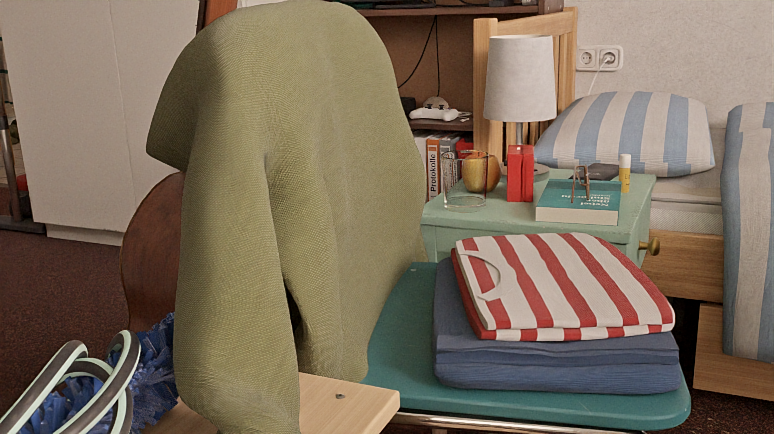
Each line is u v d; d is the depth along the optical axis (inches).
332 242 27.97
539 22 75.95
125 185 100.67
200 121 25.50
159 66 93.11
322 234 27.41
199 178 24.28
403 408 30.16
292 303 40.65
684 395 28.91
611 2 91.98
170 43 91.51
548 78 55.01
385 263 40.48
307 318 26.35
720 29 88.02
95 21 95.21
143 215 36.87
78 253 104.29
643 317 30.21
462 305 34.04
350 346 31.44
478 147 63.40
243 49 25.96
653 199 60.46
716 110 90.54
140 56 93.86
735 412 60.21
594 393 29.15
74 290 90.77
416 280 41.45
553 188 51.08
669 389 28.91
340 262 33.92
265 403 20.91
